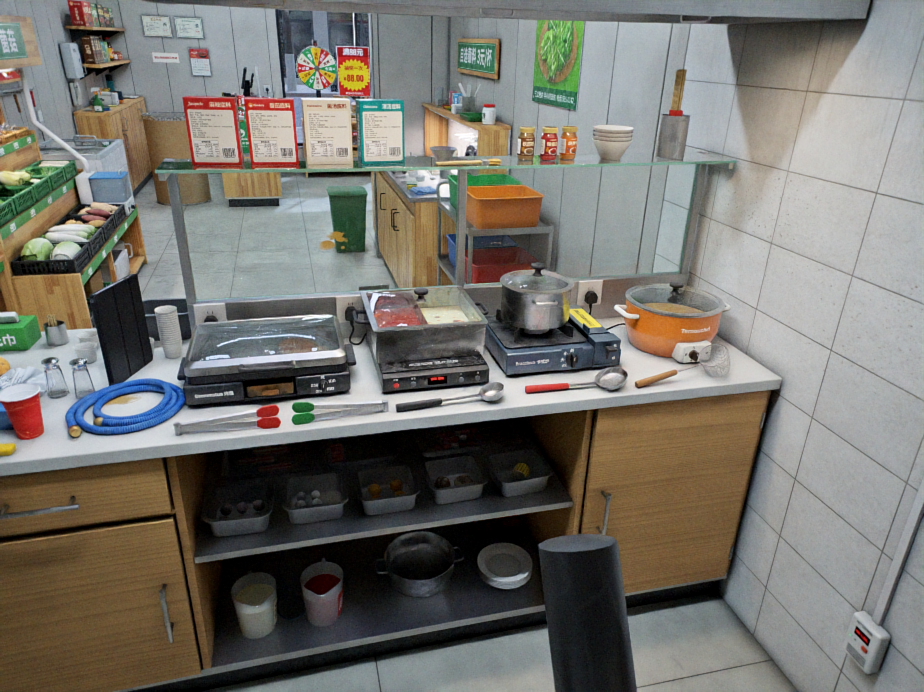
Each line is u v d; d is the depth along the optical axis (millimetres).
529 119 3698
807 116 1761
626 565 2079
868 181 1596
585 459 1888
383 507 1877
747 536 2142
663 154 2020
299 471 2055
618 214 2790
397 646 2057
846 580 1766
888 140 1538
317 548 2290
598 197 2962
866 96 1586
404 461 2131
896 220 1533
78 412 1608
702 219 2230
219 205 7414
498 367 1923
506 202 3300
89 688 1759
